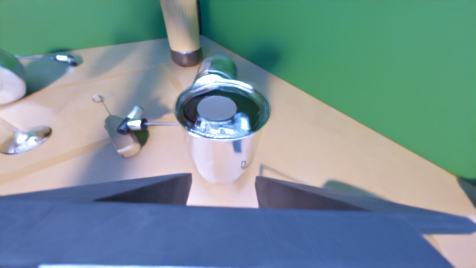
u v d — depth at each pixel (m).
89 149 0.269
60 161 0.250
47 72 0.453
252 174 0.249
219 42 0.693
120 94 0.390
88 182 0.228
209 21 0.694
